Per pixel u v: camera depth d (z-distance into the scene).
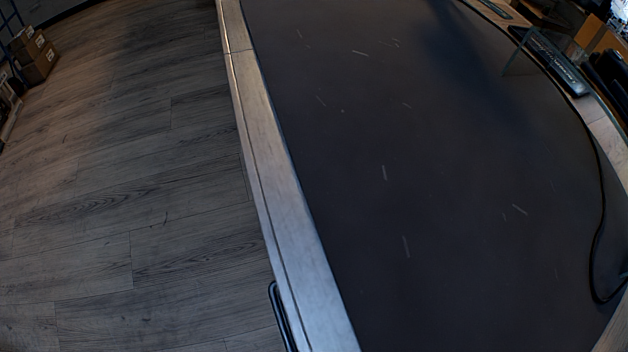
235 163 1.123
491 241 0.167
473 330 0.134
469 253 0.162
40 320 0.634
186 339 0.748
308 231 0.165
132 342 0.704
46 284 0.724
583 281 0.150
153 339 0.726
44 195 0.924
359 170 0.188
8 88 1.025
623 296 0.140
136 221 0.941
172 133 1.176
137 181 1.031
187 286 0.845
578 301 0.141
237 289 0.863
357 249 0.159
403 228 0.168
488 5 0.435
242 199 1.042
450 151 0.206
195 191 1.038
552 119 0.254
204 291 0.844
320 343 0.131
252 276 0.893
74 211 0.916
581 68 0.178
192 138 1.171
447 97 0.242
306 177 0.182
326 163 0.189
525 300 0.144
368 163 0.192
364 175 0.186
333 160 0.191
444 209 0.178
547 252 0.164
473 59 0.291
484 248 0.164
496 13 0.423
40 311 0.655
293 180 0.183
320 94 0.224
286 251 0.157
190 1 1.911
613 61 0.143
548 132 0.239
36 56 1.204
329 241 0.160
